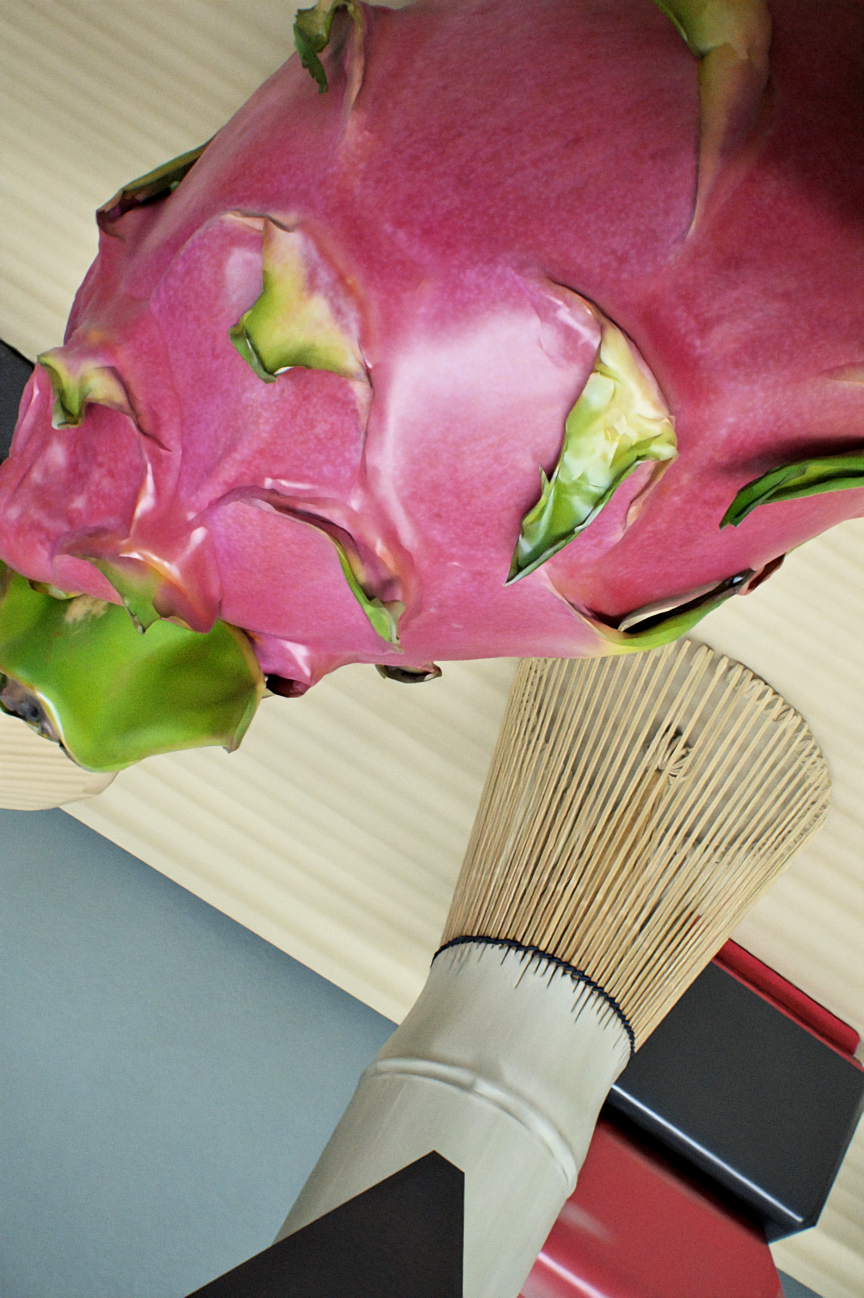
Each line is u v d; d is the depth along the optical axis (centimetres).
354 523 24.6
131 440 25.0
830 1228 48.4
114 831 49.4
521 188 24.0
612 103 24.1
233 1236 47.7
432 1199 9.2
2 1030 48.0
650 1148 40.5
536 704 37.7
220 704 25.7
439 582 25.3
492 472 24.5
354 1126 33.8
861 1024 42.9
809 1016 42.7
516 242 24.0
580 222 23.9
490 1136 33.3
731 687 37.0
